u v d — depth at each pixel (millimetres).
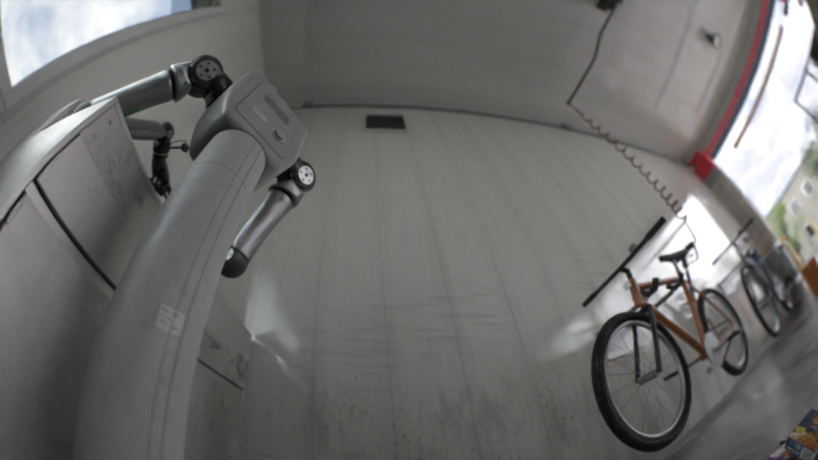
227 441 635
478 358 1114
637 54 2390
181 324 272
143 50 757
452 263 1459
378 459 807
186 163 1367
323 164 1972
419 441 865
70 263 226
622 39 2273
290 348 1058
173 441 195
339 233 1523
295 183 827
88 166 256
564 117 3186
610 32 2232
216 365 687
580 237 1718
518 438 878
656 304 1083
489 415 945
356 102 2881
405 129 2441
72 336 210
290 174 816
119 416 150
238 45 1752
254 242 708
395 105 2866
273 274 1294
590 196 2106
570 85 2834
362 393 974
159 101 484
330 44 2355
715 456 388
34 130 269
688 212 2325
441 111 2917
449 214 1721
